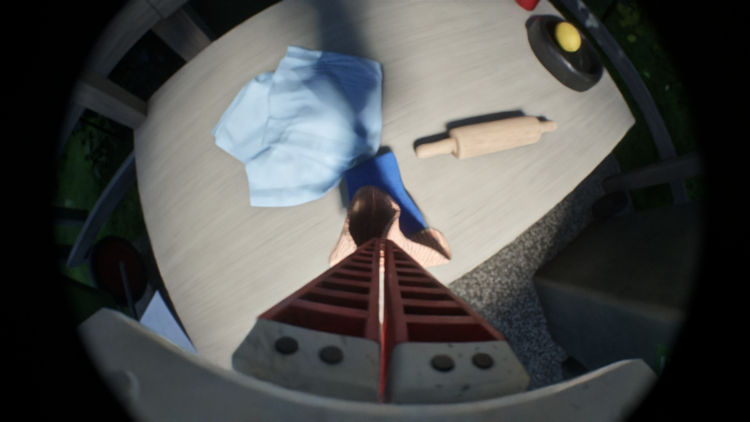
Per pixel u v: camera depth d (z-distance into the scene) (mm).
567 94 324
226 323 289
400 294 65
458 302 61
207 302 292
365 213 173
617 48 538
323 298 59
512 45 334
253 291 295
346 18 339
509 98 321
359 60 309
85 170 822
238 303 293
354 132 301
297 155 290
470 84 323
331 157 308
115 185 497
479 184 308
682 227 272
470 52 330
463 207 305
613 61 603
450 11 341
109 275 549
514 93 322
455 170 310
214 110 324
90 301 310
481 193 306
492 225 302
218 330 288
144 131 325
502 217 303
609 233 602
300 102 290
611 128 318
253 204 305
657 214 415
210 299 293
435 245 295
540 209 303
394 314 53
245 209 306
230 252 300
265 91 298
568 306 567
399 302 59
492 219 303
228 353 284
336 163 309
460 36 334
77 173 855
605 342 387
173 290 293
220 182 311
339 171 307
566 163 310
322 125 284
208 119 322
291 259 299
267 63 331
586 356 494
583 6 557
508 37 336
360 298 60
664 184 776
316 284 64
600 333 409
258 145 313
